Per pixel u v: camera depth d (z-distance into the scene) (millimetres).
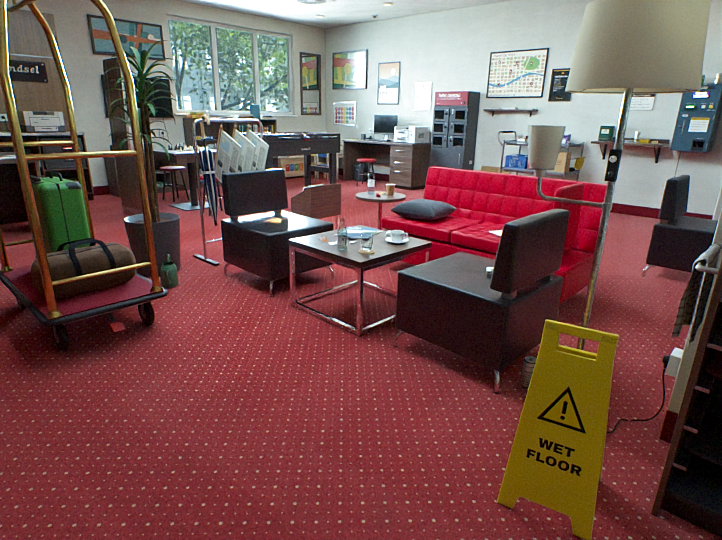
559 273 2803
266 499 1512
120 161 5389
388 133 8344
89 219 3135
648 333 2745
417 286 2316
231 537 1375
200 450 1725
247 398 2044
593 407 1361
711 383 1347
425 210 3491
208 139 7553
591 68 1408
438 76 7639
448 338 2244
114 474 1603
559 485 1416
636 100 5833
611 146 6142
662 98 5650
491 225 3490
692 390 1326
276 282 3452
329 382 2179
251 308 2985
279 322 2793
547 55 6417
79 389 2086
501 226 3439
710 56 5260
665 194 3531
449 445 1777
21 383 2122
